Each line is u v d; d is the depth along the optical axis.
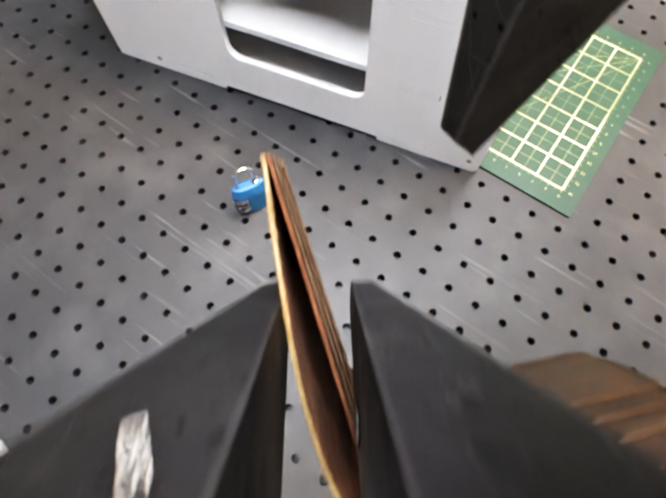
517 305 0.398
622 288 0.403
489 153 0.448
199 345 0.070
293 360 0.095
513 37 0.082
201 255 0.415
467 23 0.086
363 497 0.082
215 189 0.439
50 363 0.383
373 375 0.062
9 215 0.430
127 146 0.456
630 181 0.439
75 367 0.381
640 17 0.511
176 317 0.396
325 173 0.444
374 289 0.104
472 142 0.103
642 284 0.404
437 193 0.436
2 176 0.444
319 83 0.421
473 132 0.100
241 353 0.066
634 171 0.443
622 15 0.512
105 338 0.390
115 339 0.389
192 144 0.456
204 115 0.468
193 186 0.440
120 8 0.432
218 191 0.438
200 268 0.411
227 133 0.460
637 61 0.486
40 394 0.374
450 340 0.070
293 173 0.444
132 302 0.400
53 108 0.472
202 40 0.426
